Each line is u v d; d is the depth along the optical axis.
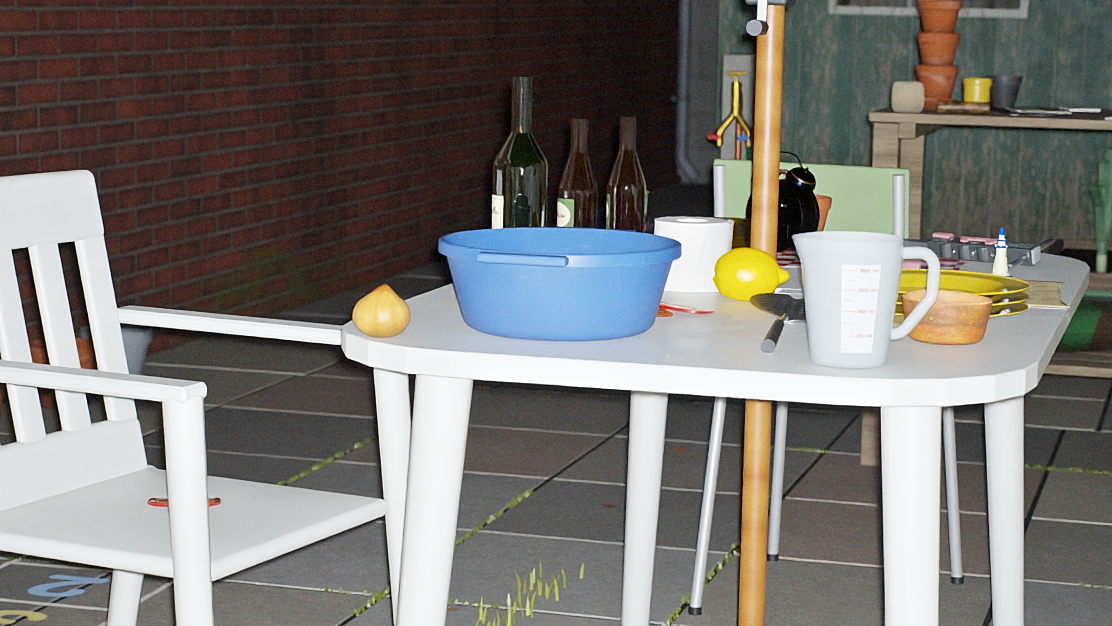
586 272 2.675
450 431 2.781
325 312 7.946
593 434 5.870
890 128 5.427
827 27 10.112
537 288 2.683
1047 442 5.873
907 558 2.624
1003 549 3.742
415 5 9.049
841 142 10.156
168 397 2.741
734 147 6.935
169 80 6.989
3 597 4.207
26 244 3.216
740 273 3.072
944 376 2.527
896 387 2.501
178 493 2.750
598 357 2.610
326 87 8.207
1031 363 2.629
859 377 2.509
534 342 2.712
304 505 3.143
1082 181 9.883
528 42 10.531
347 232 8.489
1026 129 9.920
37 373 2.828
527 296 2.690
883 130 5.432
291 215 7.968
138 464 3.354
